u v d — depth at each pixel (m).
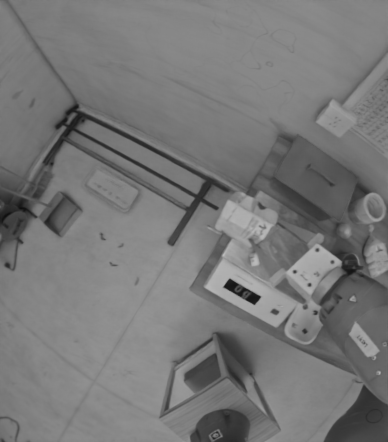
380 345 0.190
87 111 1.580
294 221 0.619
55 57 0.997
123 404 1.342
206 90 0.773
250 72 0.586
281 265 0.602
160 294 1.464
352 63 0.369
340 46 0.350
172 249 1.506
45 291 1.463
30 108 1.193
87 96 1.364
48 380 1.358
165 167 1.587
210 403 0.791
